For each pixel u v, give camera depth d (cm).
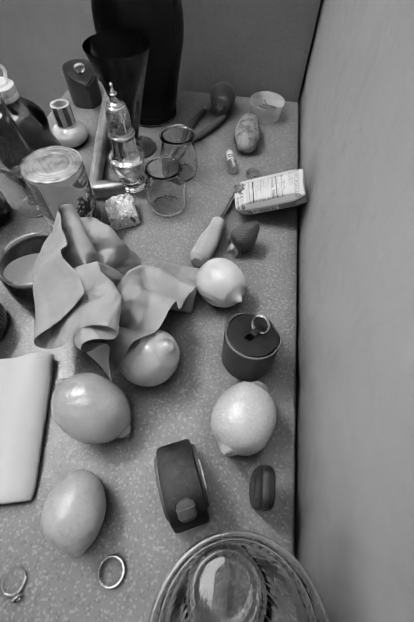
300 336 41.5
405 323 17.3
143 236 49.7
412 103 19.8
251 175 57.8
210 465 33.7
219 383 38.2
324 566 23.9
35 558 29.4
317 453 28.8
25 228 49.9
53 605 27.8
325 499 25.4
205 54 68.1
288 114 68.4
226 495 32.3
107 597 28.1
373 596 16.9
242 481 33.0
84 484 28.8
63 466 33.3
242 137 59.0
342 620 20.0
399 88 21.9
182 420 35.9
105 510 29.3
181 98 70.6
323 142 43.2
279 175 47.1
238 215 52.6
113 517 31.1
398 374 17.3
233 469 33.5
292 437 35.3
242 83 71.6
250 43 65.4
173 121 66.0
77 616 27.5
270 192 47.4
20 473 31.4
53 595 28.1
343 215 30.5
